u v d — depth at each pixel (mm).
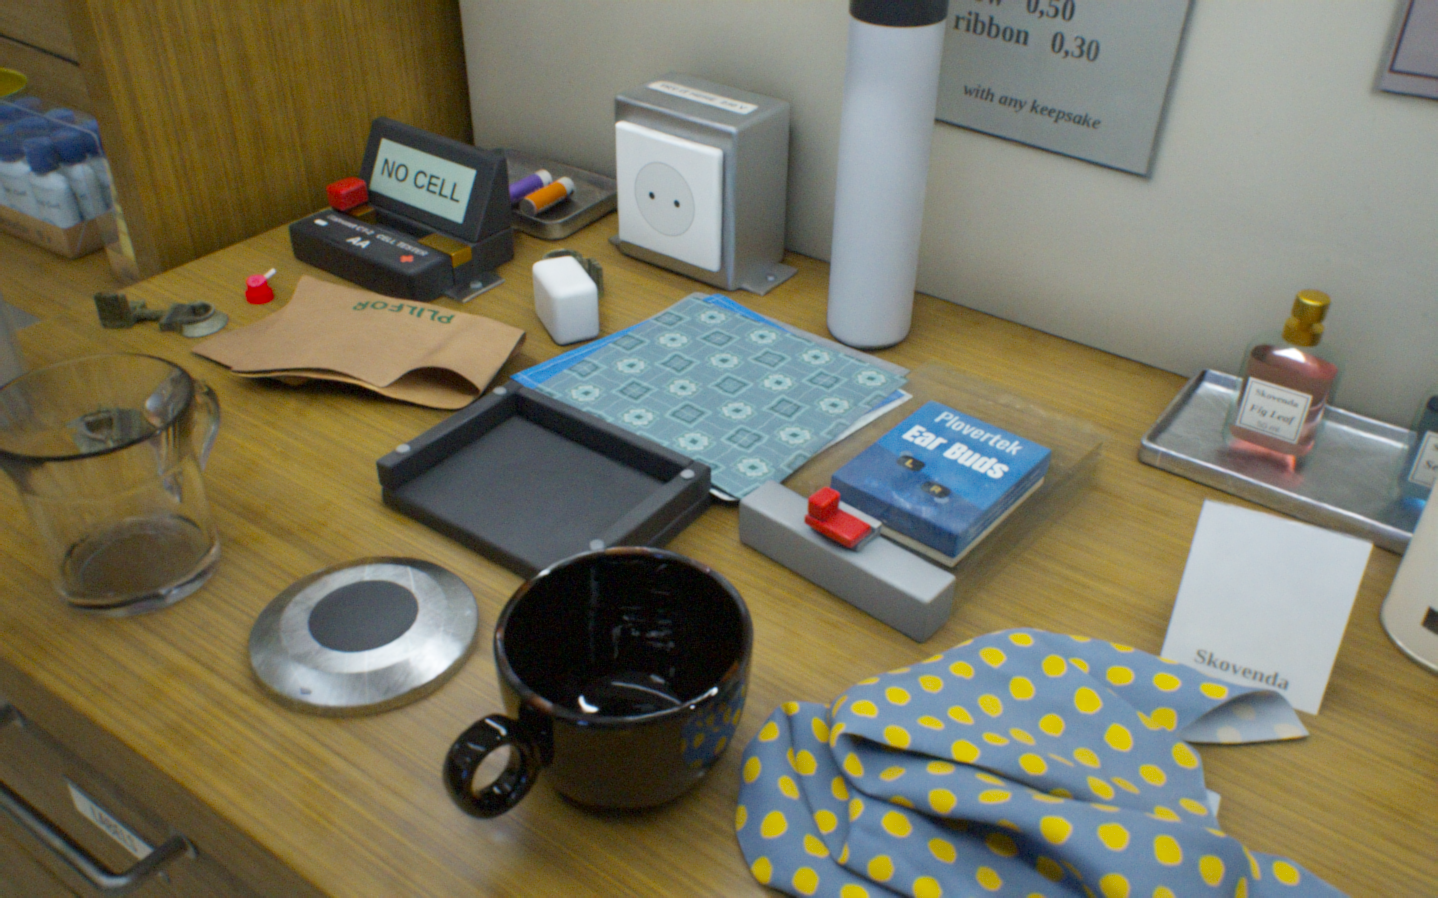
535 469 675
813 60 839
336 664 555
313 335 771
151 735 537
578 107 981
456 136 1079
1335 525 659
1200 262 747
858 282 777
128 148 849
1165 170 735
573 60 963
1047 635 564
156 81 848
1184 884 442
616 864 486
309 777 519
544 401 700
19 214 1157
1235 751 539
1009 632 555
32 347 790
